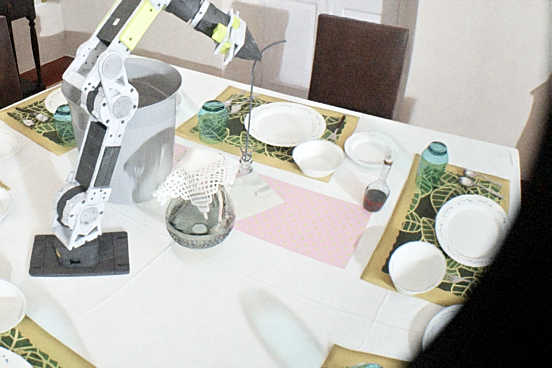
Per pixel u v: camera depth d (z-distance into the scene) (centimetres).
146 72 112.8
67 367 54.7
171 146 100.4
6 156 121.9
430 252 55.3
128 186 97.0
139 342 59.5
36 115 144.9
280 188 95.3
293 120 123.6
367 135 105.4
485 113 137.5
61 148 126.7
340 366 42.0
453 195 70.3
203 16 81.2
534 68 110.6
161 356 55.6
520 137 118.1
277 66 268.6
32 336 62.1
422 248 57.3
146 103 115.0
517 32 118.4
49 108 148.1
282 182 97.3
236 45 79.2
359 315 51.6
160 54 302.2
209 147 118.9
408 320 44.5
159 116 92.7
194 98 148.9
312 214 83.3
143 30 75.3
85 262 79.0
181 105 145.2
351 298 56.5
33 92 315.5
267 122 125.3
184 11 82.1
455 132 153.2
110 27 76.5
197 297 68.2
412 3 176.5
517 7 116.8
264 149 112.8
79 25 359.8
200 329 60.2
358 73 139.9
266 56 273.2
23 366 53.5
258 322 58.6
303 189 92.7
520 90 118.7
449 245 55.3
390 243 65.9
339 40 145.4
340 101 147.1
